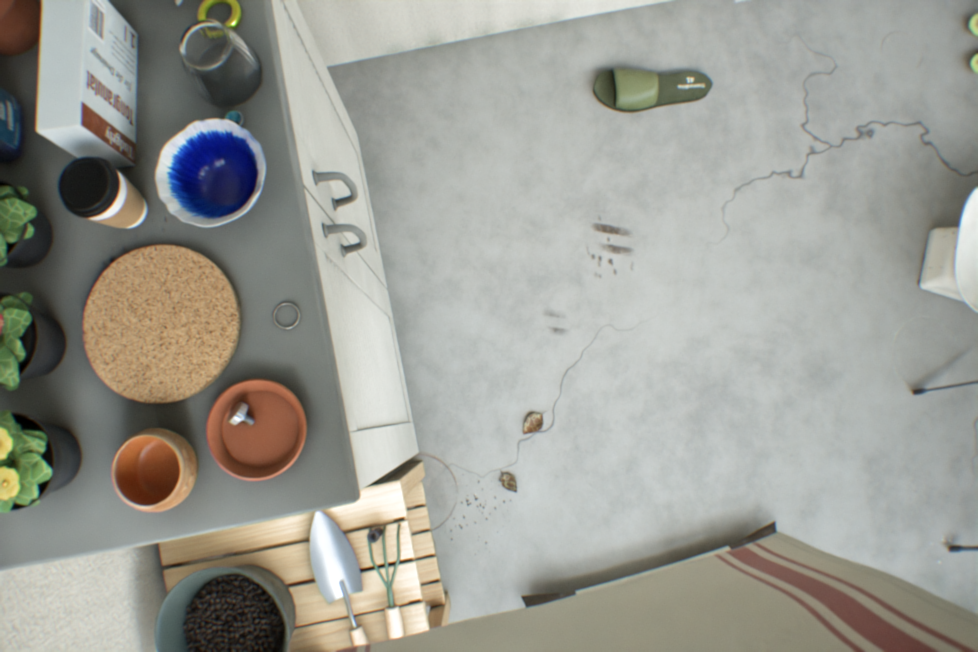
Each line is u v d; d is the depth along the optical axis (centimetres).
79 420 82.4
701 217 177.4
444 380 172.7
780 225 177.1
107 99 79.3
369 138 179.8
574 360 173.2
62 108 73.2
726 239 176.7
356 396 99.7
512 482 169.4
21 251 78.7
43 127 73.0
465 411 171.8
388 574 118.6
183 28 88.1
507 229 177.1
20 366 76.0
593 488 169.7
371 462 98.8
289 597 118.4
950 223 177.2
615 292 175.2
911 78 181.8
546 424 171.5
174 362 81.9
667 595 66.2
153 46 87.8
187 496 81.4
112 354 82.0
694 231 176.9
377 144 179.6
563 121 180.3
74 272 84.5
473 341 173.8
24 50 87.4
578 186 178.3
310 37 125.0
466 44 182.7
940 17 183.9
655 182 178.4
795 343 173.7
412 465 159.6
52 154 86.2
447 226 177.2
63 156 86.2
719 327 174.2
